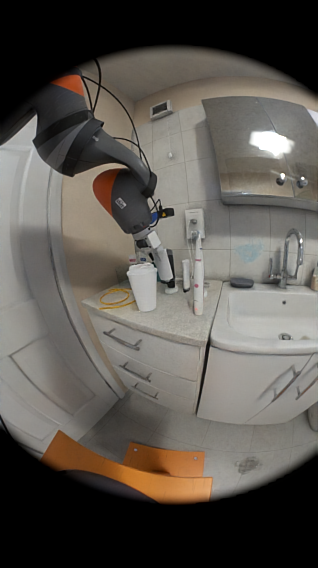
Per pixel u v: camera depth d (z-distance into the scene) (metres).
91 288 0.554
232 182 0.377
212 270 0.661
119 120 0.441
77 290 0.484
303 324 0.372
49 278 0.363
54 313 0.377
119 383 0.672
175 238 0.697
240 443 0.254
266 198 0.368
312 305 0.365
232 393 0.301
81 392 0.407
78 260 0.483
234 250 0.587
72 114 0.056
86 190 0.454
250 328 0.453
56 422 0.186
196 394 0.407
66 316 0.428
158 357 0.380
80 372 0.439
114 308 0.435
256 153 0.293
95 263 0.570
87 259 0.526
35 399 0.167
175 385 0.405
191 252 0.682
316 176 0.205
